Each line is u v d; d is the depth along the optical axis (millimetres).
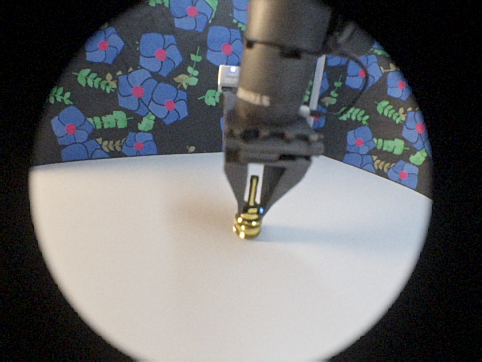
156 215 233
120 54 355
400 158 428
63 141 367
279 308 132
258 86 121
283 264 174
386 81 423
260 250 191
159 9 346
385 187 404
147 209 244
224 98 180
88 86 351
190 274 156
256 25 99
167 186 315
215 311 127
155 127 456
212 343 105
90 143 399
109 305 118
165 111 451
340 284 153
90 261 152
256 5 93
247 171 144
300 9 84
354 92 517
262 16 94
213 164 452
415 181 396
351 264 176
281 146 130
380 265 174
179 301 131
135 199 265
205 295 138
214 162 468
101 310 113
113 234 191
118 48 347
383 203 319
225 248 189
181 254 176
